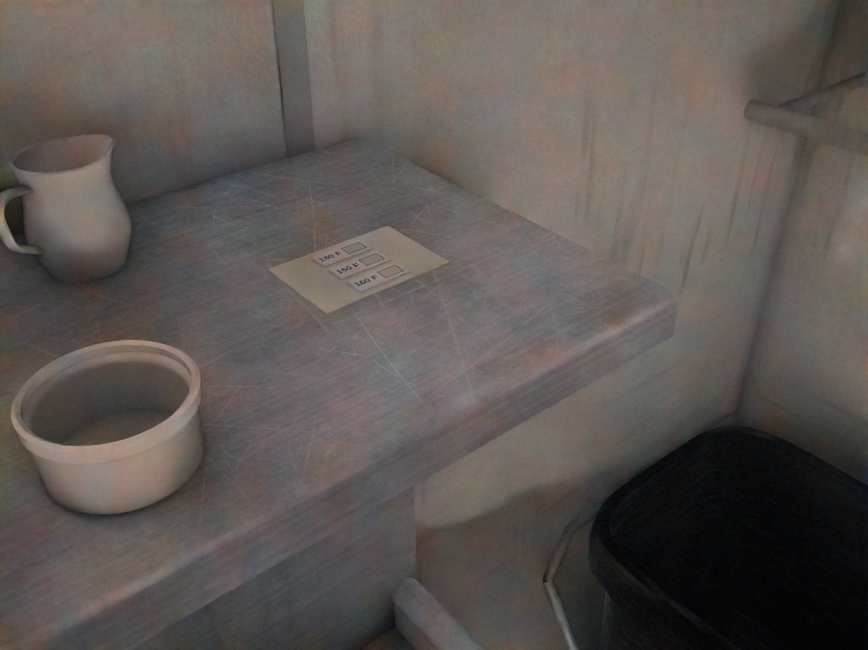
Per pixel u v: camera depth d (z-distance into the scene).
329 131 0.766
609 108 1.004
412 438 0.438
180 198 0.671
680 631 1.184
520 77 0.889
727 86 1.143
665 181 1.147
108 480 0.377
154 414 0.444
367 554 0.991
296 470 0.417
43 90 0.598
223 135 0.701
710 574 1.658
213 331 0.517
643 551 1.476
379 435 0.438
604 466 1.395
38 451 0.369
